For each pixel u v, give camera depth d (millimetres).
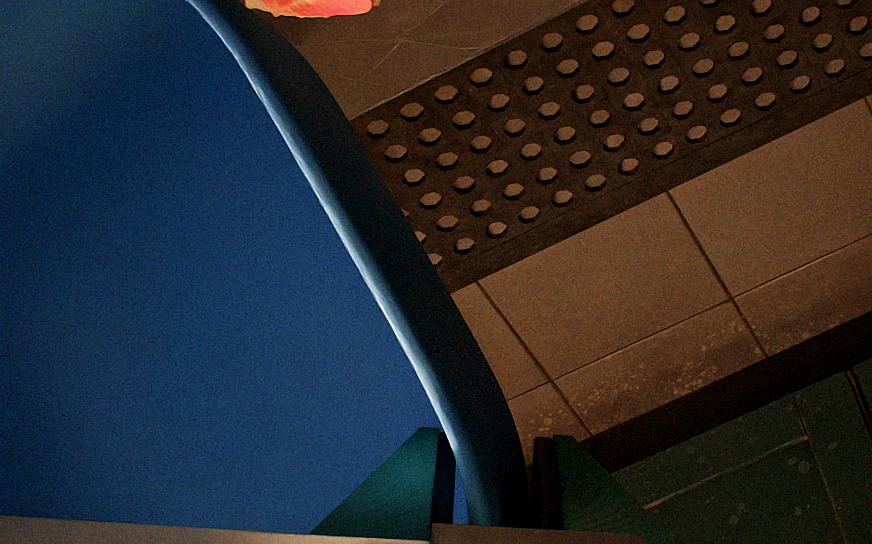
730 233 1821
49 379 237
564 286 1840
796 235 1835
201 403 230
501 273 1817
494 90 1655
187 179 229
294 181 222
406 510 173
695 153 1735
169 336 231
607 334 1894
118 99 228
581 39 1629
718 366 1948
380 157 1688
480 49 507
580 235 1797
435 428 206
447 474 190
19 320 238
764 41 1657
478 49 507
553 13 502
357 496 177
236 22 184
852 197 1811
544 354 1901
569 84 1662
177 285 230
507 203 1746
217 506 230
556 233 1784
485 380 196
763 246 1839
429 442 200
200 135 227
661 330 1903
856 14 1649
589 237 1800
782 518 1739
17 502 239
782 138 1747
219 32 183
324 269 223
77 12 218
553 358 1907
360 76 507
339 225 180
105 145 230
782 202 1803
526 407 1951
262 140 223
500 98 1671
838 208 1818
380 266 179
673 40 1643
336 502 225
